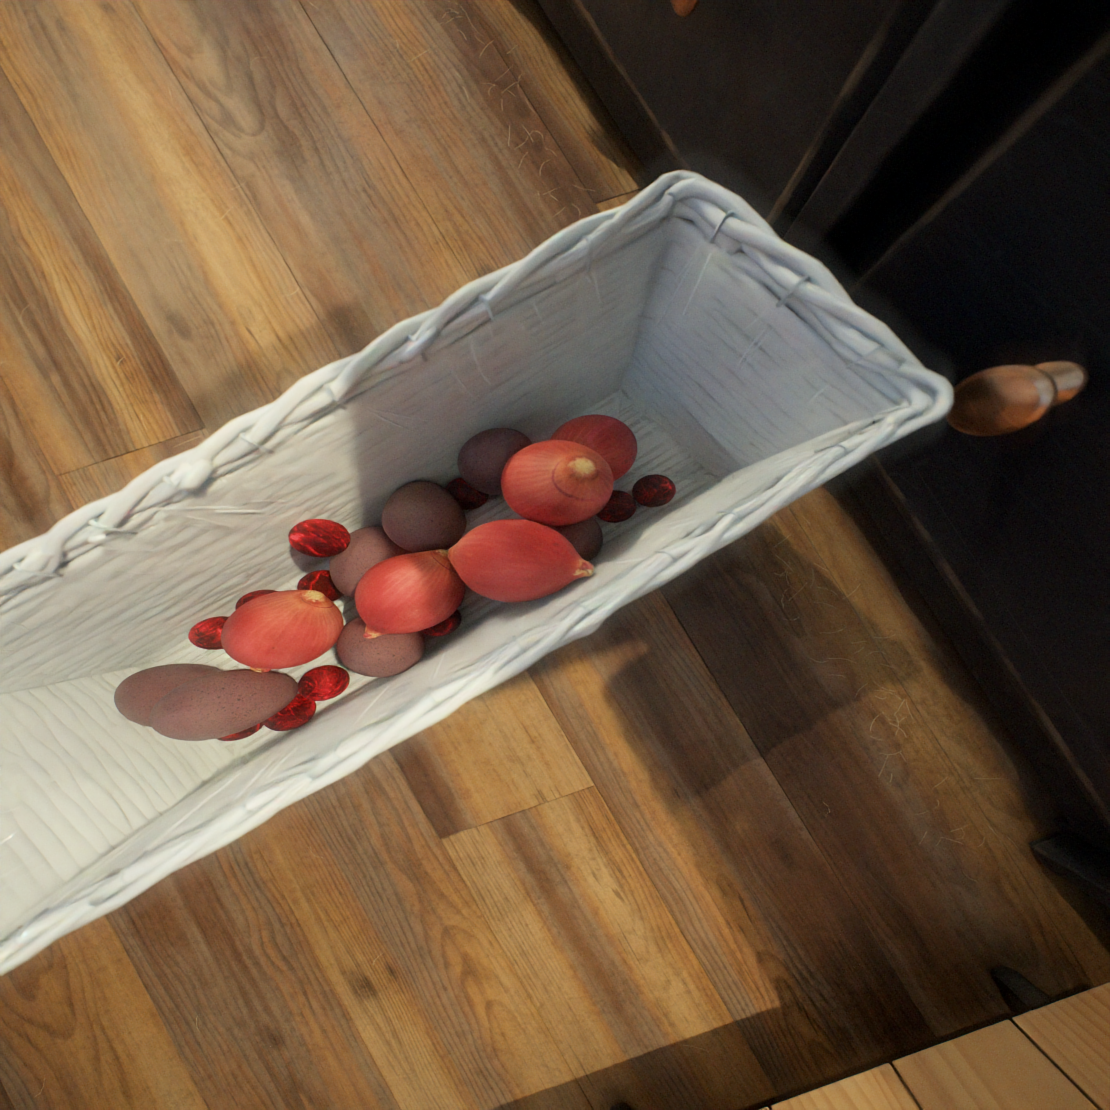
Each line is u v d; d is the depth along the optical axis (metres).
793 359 0.199
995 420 0.171
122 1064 0.315
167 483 0.168
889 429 0.172
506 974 0.319
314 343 0.345
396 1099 0.314
